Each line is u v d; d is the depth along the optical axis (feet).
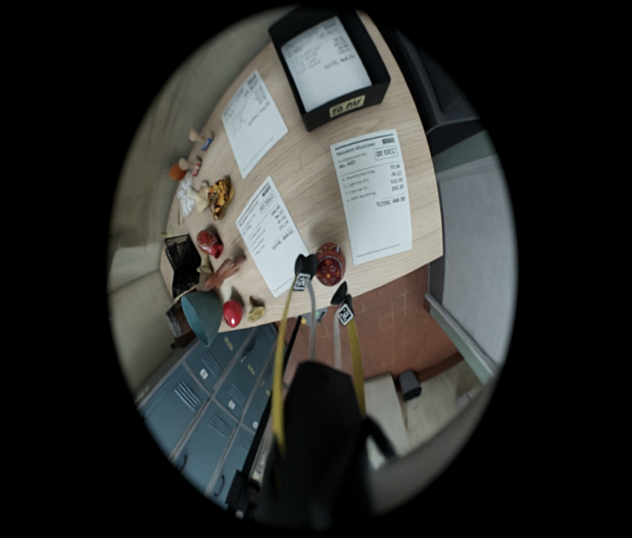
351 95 0.377
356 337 0.406
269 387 3.115
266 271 0.961
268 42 0.353
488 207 0.644
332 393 0.173
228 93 0.531
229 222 0.905
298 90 0.482
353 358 0.362
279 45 0.354
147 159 0.408
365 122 0.505
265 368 3.264
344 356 4.393
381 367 4.264
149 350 1.198
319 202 0.726
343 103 0.421
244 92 0.524
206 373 1.671
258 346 3.334
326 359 4.656
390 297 3.258
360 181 0.629
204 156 0.748
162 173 0.637
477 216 0.866
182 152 0.681
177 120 0.426
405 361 3.935
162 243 1.398
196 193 0.749
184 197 0.875
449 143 0.790
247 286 1.072
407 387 3.486
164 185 0.752
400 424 2.407
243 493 0.460
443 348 3.343
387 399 3.352
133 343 0.901
